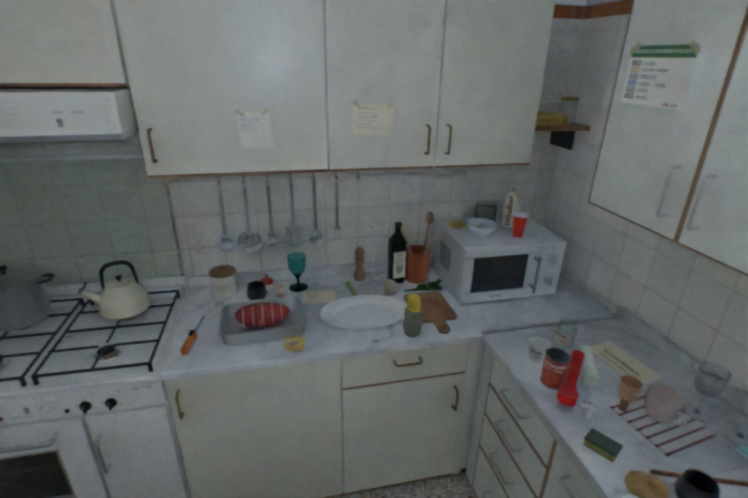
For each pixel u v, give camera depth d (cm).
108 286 164.8
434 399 173.9
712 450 114.7
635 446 115.7
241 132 141.9
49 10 118.4
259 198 185.8
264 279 192.8
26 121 116.2
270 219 183.0
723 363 135.3
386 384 165.5
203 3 125.6
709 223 102.0
